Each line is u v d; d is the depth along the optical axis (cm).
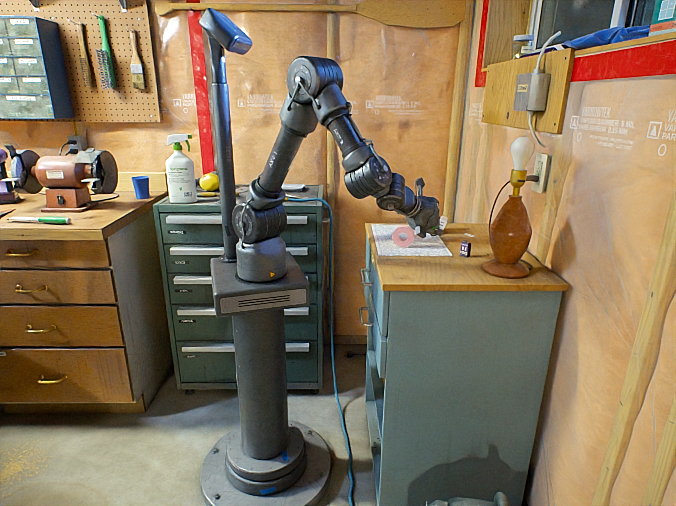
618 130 99.5
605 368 103.3
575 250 115.5
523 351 123.6
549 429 130.4
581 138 114.2
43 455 173.4
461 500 113.2
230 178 143.2
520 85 133.3
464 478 138.4
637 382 93.0
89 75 199.0
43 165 171.1
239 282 134.4
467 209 207.8
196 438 182.7
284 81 206.4
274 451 154.3
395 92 209.5
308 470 161.6
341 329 251.4
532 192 143.6
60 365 179.4
